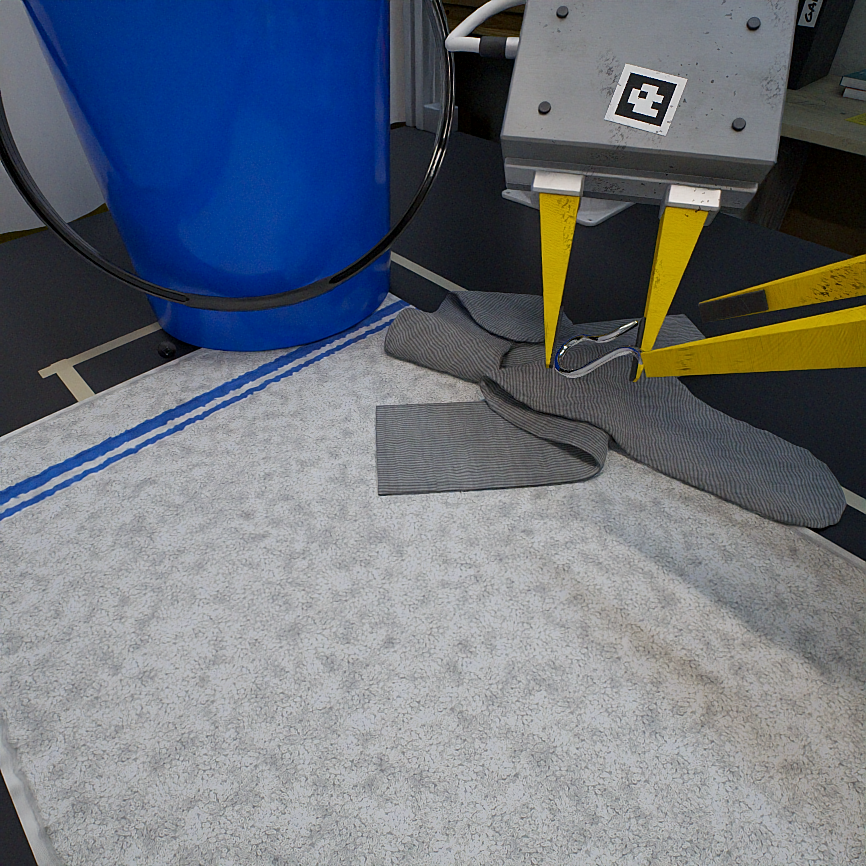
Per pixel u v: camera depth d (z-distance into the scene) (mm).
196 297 410
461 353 437
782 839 226
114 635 291
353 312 484
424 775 245
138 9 306
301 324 460
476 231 640
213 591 310
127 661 282
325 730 259
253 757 250
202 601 306
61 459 382
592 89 294
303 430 402
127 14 308
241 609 302
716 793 239
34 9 331
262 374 448
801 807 234
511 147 308
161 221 396
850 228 1730
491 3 336
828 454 389
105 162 384
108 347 482
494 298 507
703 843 226
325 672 278
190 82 332
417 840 228
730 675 276
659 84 287
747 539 334
